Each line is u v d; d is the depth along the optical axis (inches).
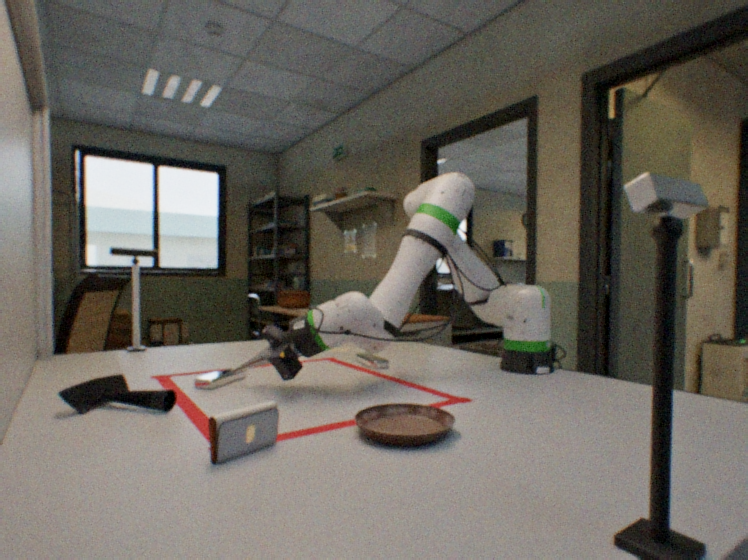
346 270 175.99
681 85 122.04
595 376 48.99
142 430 30.64
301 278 212.32
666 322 16.78
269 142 215.24
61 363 54.20
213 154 218.22
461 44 121.44
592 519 19.54
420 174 136.21
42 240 57.72
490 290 53.20
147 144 202.13
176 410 35.38
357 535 18.25
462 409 36.36
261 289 211.30
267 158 233.32
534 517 19.70
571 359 94.81
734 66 135.82
